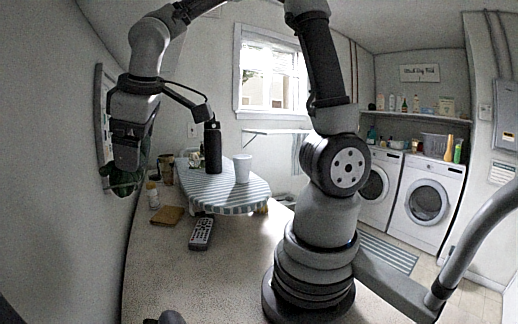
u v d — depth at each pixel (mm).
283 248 250
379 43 1804
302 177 1893
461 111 1132
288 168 1772
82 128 237
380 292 154
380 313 208
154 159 1167
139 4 189
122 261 341
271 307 228
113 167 223
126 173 226
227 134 1404
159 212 564
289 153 1741
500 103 445
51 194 128
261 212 616
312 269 202
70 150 191
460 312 112
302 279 201
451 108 1154
